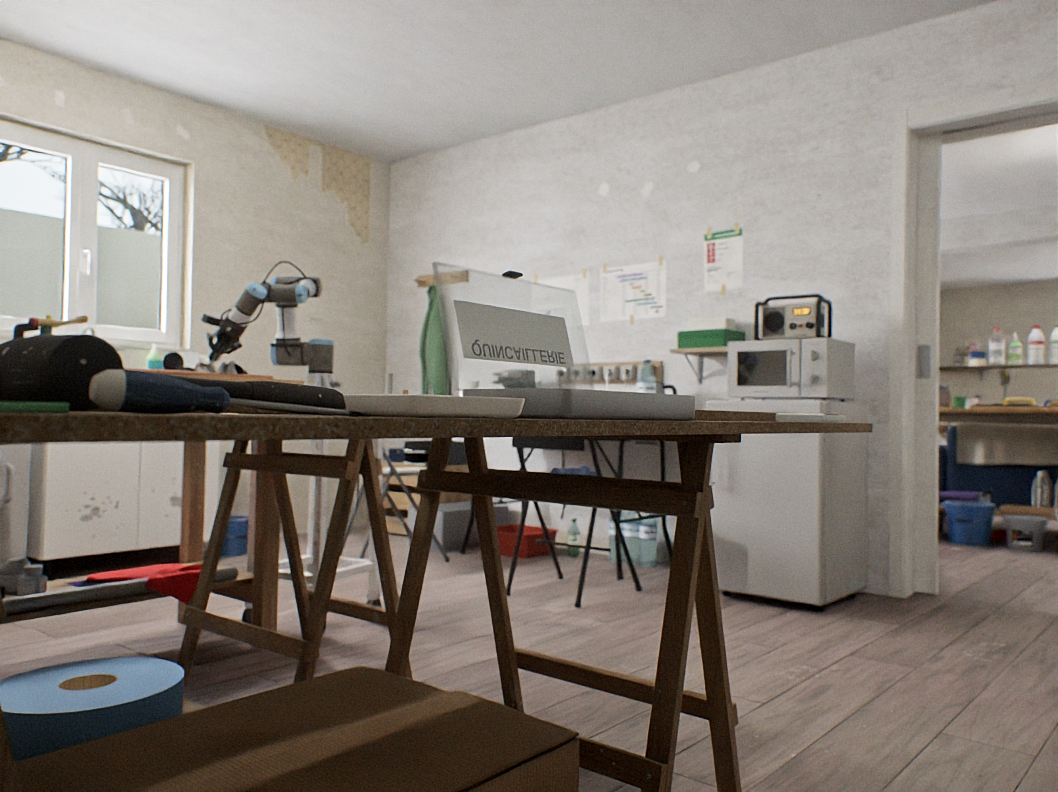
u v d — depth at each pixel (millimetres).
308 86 4604
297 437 658
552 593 3644
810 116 4056
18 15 3880
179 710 2083
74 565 4131
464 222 5493
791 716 2208
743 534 3534
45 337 667
